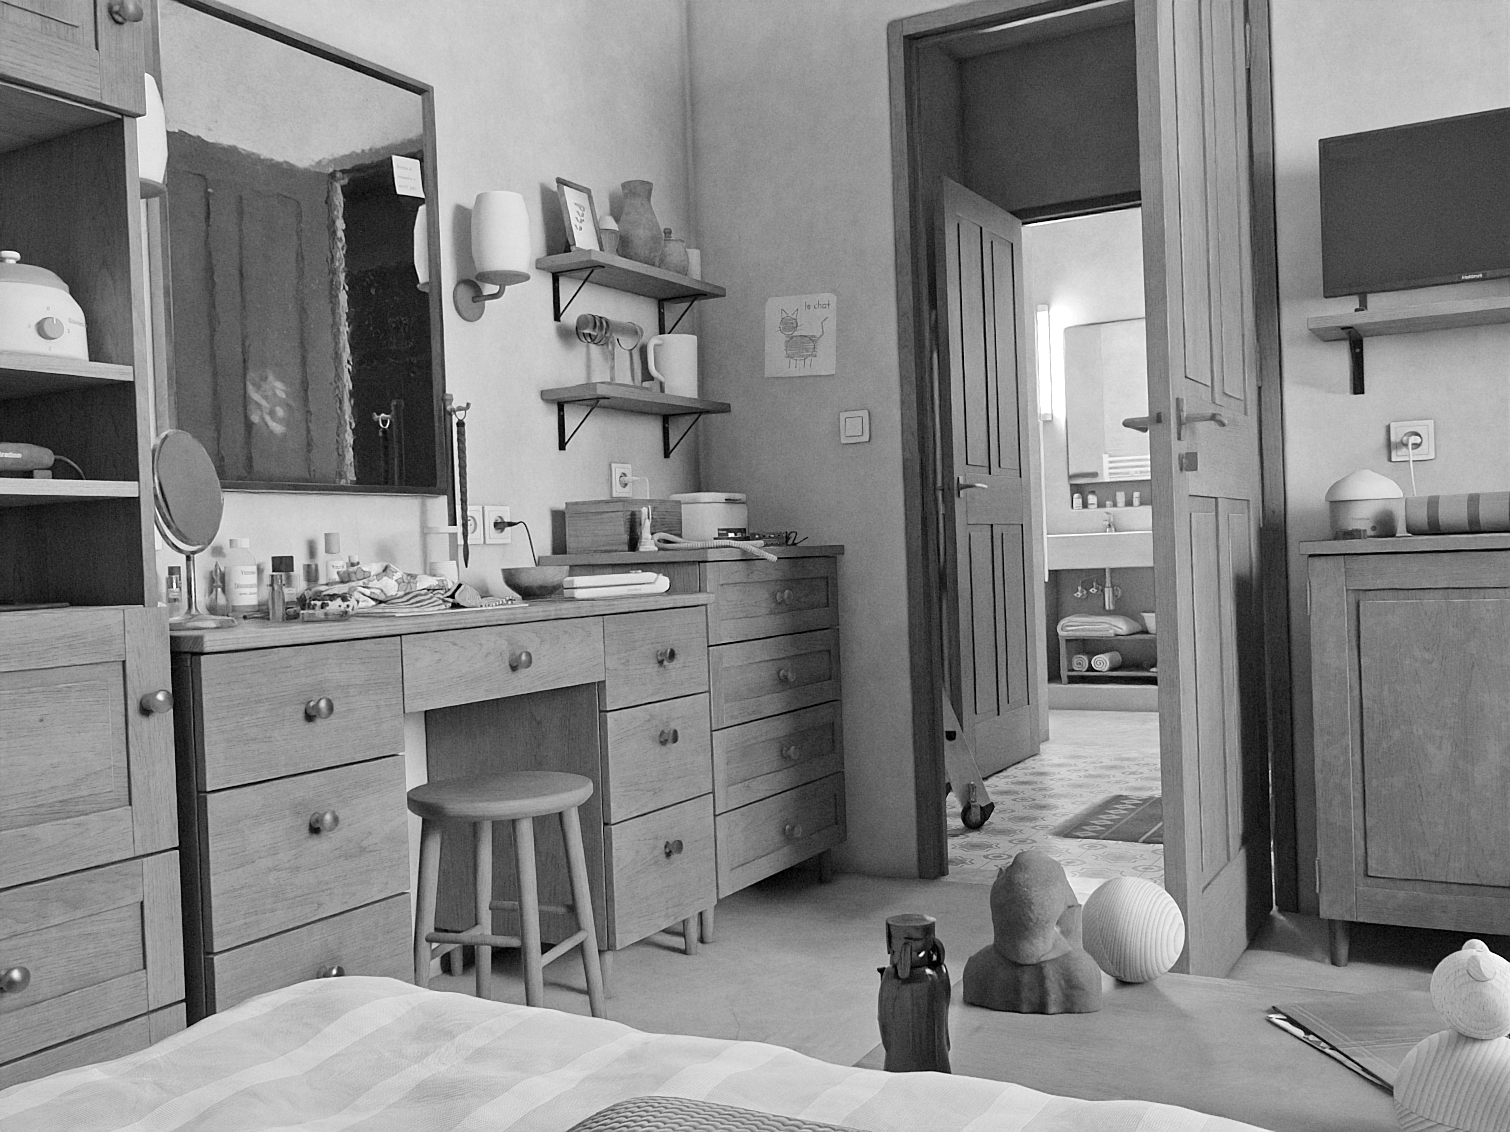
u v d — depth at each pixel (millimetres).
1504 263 2654
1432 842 2498
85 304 1814
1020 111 5363
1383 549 2511
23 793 1603
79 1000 1654
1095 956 1177
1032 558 5373
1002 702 5029
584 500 3258
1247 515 2912
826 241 3513
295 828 1904
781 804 3149
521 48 3098
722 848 2918
